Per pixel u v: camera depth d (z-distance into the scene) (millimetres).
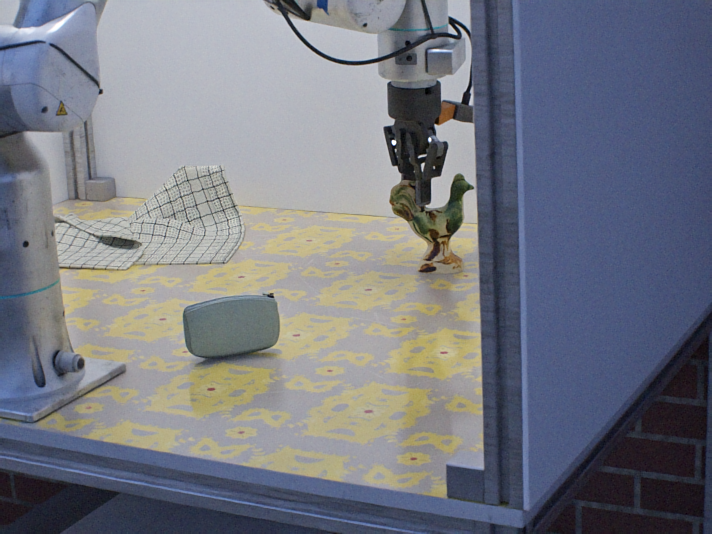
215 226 2477
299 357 1887
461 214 2184
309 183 2570
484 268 1391
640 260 1694
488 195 1369
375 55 2450
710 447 2313
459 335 1936
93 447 1664
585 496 2546
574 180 1472
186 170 2490
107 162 2748
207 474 1602
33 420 1713
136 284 2221
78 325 2050
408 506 1499
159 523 2333
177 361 1893
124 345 1961
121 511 2380
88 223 2447
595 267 1552
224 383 1811
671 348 1845
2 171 1704
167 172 2695
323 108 2519
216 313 1875
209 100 2615
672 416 2435
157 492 1653
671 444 2449
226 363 1878
